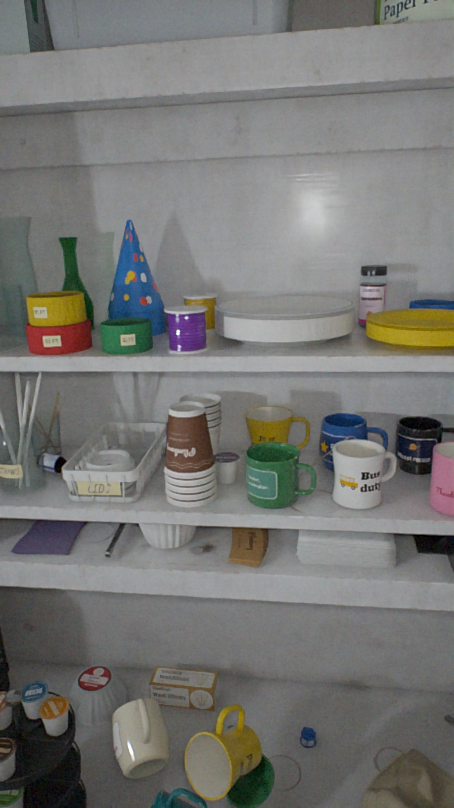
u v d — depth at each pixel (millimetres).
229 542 1021
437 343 803
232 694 1322
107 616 1374
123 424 1178
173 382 1163
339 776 1118
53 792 982
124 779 1127
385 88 919
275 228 1045
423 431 1002
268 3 723
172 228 1070
